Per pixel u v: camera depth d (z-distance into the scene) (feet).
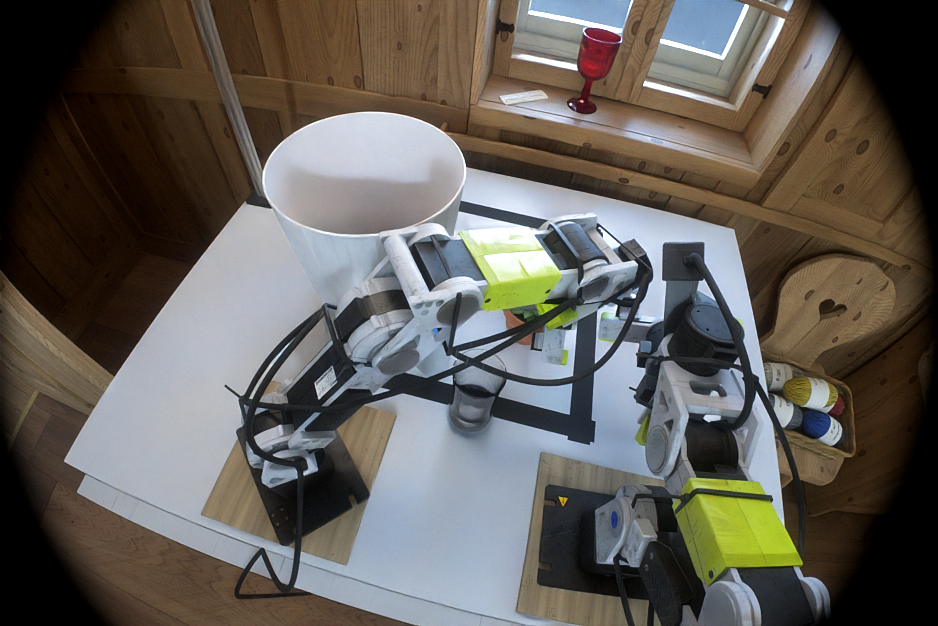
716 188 3.105
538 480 1.871
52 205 4.329
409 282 1.005
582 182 3.417
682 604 0.970
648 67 2.980
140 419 1.902
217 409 1.973
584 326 2.414
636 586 1.610
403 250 1.061
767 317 4.116
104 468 1.748
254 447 1.118
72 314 4.956
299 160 1.866
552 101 3.172
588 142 3.066
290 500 1.714
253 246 2.584
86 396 3.531
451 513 1.795
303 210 2.006
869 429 3.905
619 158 3.159
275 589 3.787
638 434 1.379
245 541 1.657
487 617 1.580
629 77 3.042
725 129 3.204
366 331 1.091
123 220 5.464
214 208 4.835
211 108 3.590
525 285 1.152
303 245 1.580
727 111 3.068
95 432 1.837
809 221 2.921
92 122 4.046
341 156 2.026
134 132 4.063
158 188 4.754
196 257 5.779
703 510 0.947
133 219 5.390
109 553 3.739
